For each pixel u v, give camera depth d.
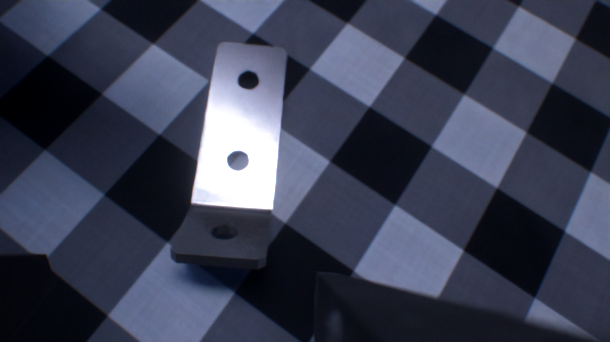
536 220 0.217
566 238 0.215
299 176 0.216
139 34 0.239
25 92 0.221
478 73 0.247
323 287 0.088
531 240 0.213
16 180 0.204
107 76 0.228
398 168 0.222
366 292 0.066
